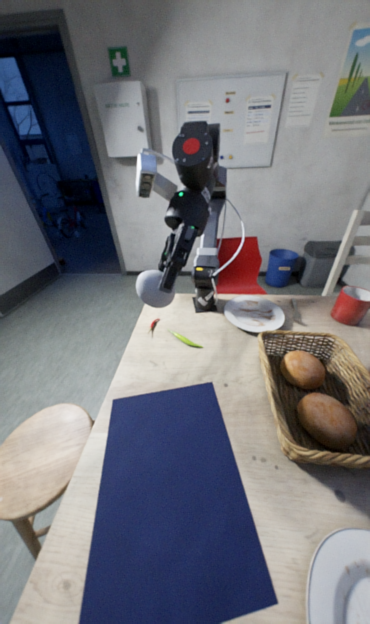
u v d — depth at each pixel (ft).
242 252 3.954
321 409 1.099
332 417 1.060
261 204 6.357
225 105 5.023
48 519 2.547
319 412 1.093
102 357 4.706
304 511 0.908
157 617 0.705
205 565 0.794
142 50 4.611
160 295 1.018
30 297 7.050
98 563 0.806
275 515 0.901
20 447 1.989
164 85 4.924
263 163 5.677
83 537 0.865
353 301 1.778
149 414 1.285
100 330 5.495
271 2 4.101
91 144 5.718
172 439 1.163
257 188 6.100
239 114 5.103
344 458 0.865
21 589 2.126
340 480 0.992
